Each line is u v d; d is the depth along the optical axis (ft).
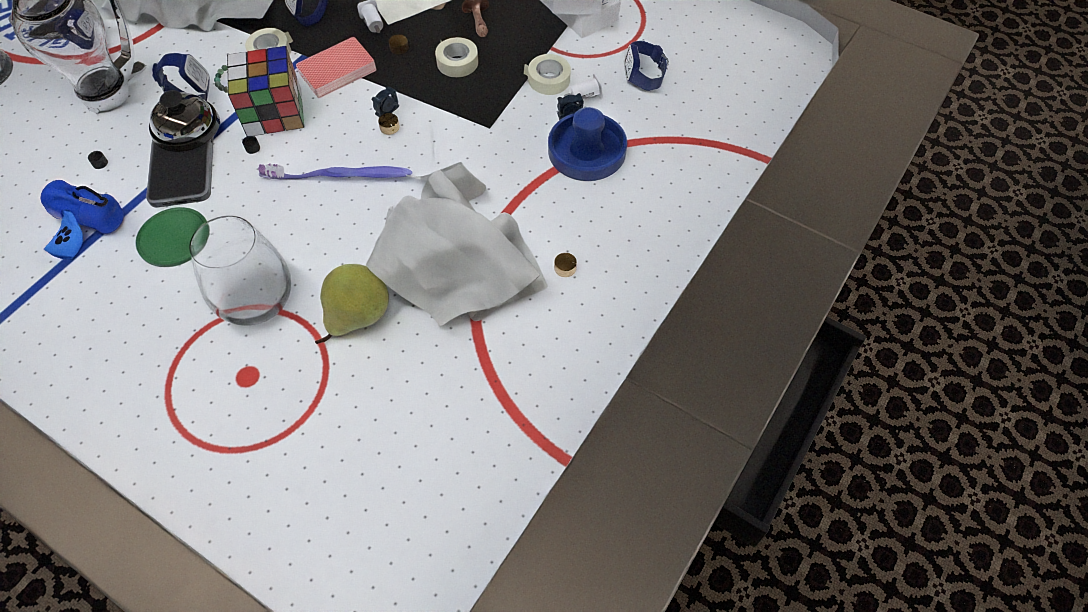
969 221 6.214
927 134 6.688
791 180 3.072
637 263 2.990
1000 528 4.972
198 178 3.164
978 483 5.122
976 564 4.858
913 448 5.246
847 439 5.280
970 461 5.199
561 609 2.259
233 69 3.193
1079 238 6.130
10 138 3.319
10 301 2.905
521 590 2.286
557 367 2.765
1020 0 7.580
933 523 4.989
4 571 4.839
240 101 3.158
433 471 2.571
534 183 3.190
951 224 6.199
